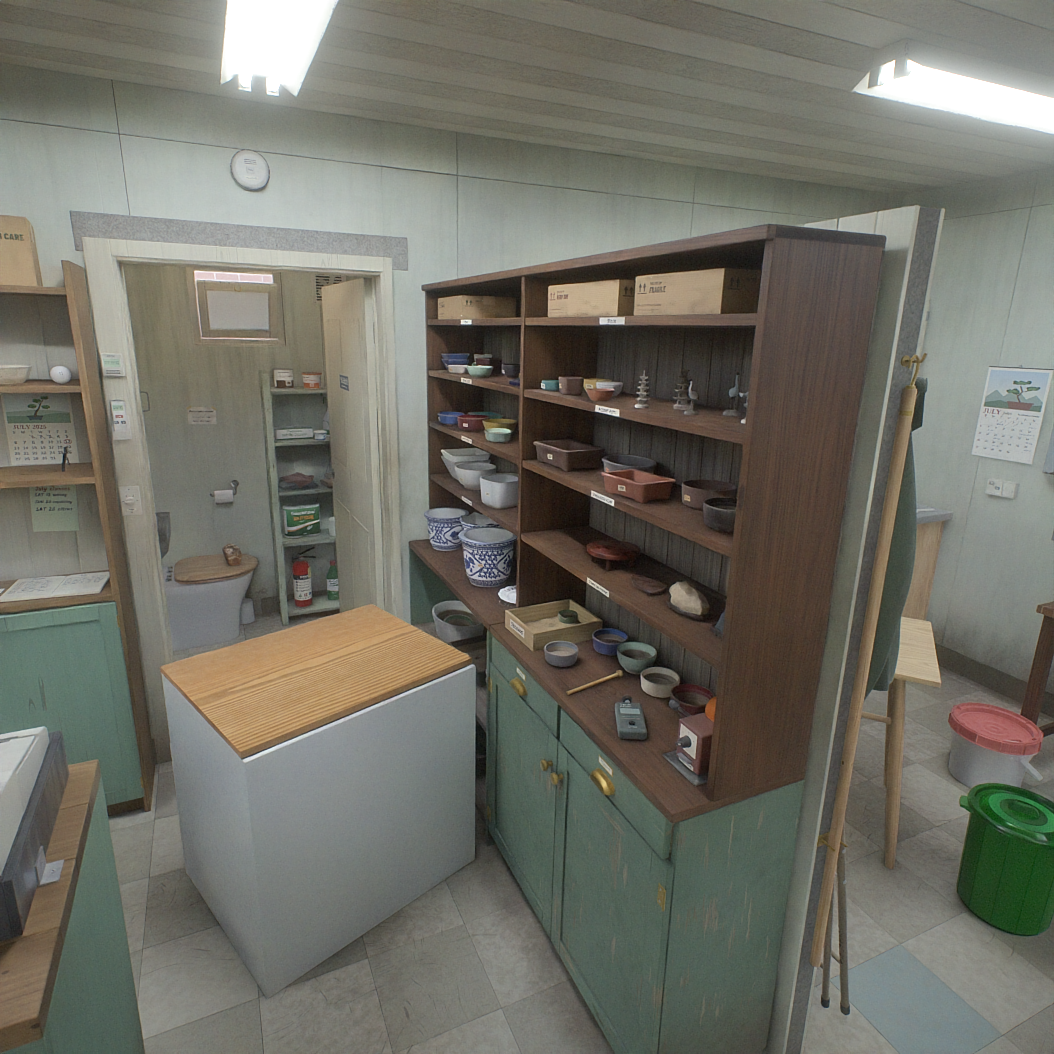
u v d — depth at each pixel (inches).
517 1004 75.59
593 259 63.77
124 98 91.92
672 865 56.46
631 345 78.32
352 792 77.92
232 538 168.18
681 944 59.22
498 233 117.39
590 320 66.69
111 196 93.91
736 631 52.35
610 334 82.10
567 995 76.72
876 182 140.97
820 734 60.34
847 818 105.73
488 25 71.76
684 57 79.02
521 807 85.42
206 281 146.78
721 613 63.21
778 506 50.89
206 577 150.96
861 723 131.71
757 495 49.73
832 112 97.51
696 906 58.79
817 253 46.44
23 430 95.14
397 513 121.82
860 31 71.73
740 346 62.55
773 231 44.48
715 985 62.78
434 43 76.55
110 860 58.45
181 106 94.68
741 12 67.88
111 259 95.29
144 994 76.07
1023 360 134.39
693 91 89.95
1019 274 133.67
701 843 56.99
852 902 90.15
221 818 76.48
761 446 48.70
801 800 61.29
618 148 118.23
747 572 51.26
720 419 56.69
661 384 73.87
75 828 49.78
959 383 146.01
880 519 54.94
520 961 80.68
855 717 58.27
